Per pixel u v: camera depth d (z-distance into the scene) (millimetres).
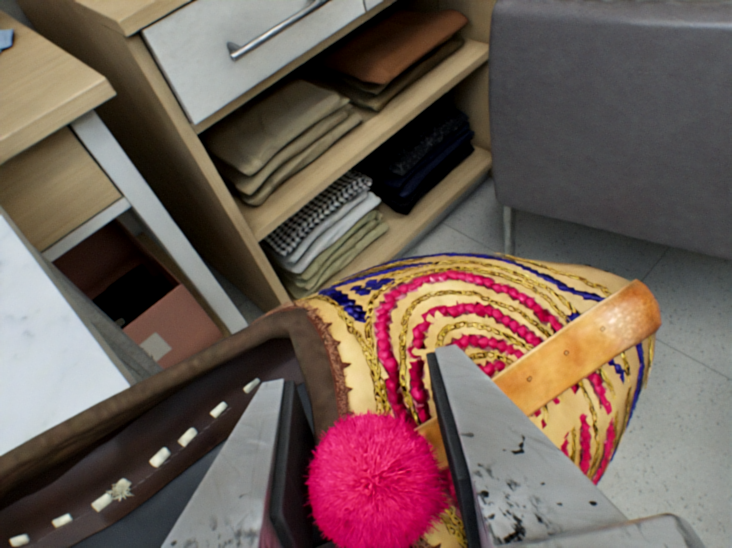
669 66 736
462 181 1482
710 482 980
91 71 654
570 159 934
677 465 1010
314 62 1245
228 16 763
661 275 1279
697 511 955
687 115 769
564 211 1039
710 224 889
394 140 1403
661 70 745
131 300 1266
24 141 606
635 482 1006
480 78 1372
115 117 1130
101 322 666
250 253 1034
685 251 1308
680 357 1141
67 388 319
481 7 1220
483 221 1508
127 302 1265
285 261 1215
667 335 1179
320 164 1111
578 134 887
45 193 678
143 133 1021
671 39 712
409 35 1158
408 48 1141
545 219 1466
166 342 1050
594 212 1001
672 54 724
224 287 1550
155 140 981
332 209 1231
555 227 1440
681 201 882
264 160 1022
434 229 1527
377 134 1137
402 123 1166
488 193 1575
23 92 655
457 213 1549
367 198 1318
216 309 974
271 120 1084
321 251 1266
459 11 1276
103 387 314
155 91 756
